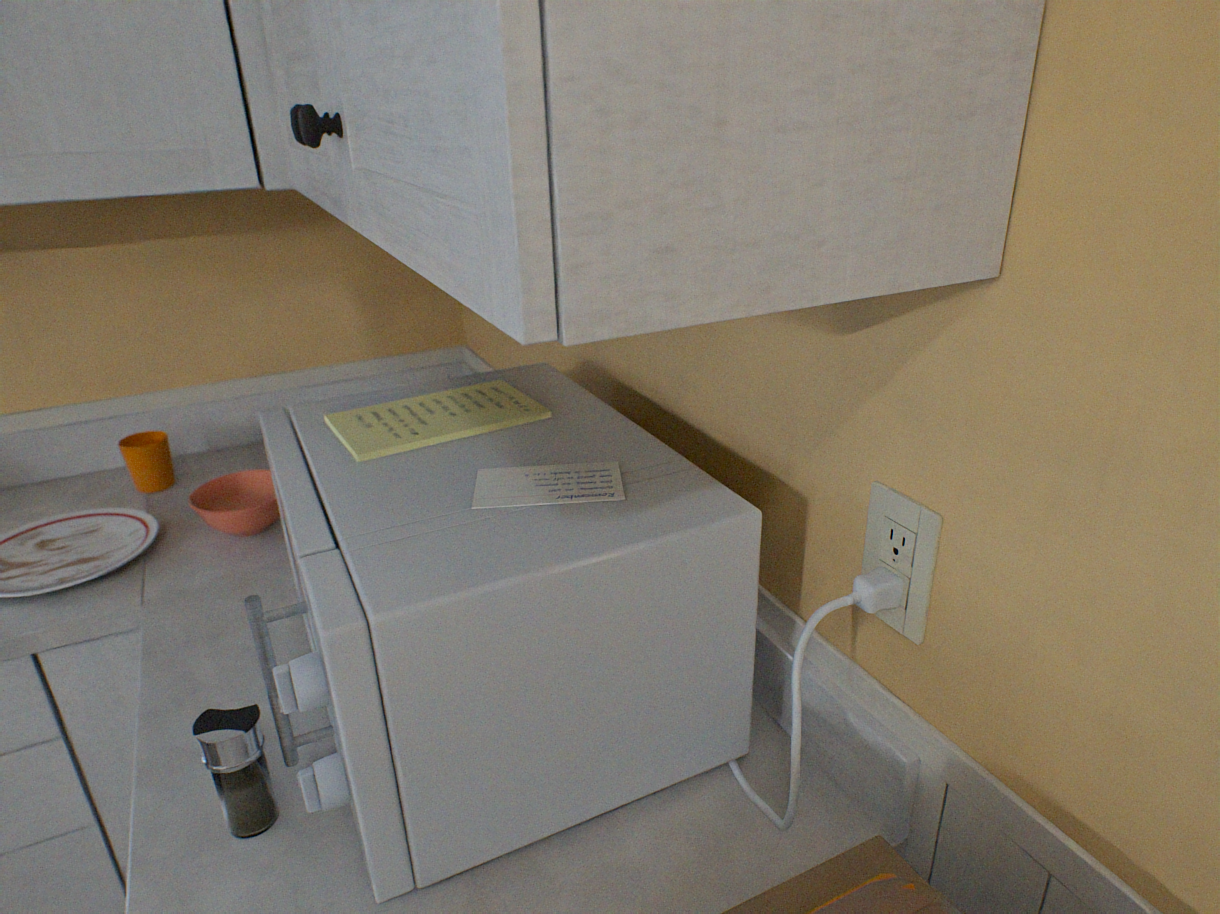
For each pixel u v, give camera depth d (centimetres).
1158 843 48.7
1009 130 46.2
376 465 75.8
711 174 38.9
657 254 39.1
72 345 136.1
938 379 56.6
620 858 67.9
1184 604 44.3
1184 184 40.1
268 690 67.1
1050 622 52.4
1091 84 43.1
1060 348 47.8
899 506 62.0
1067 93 44.3
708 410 85.3
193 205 136.6
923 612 62.0
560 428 83.1
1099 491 47.4
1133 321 43.7
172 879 67.2
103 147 103.7
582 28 33.8
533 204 35.8
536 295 37.4
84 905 117.5
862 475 65.7
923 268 47.1
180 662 93.3
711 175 38.9
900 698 67.1
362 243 150.6
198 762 79.0
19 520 126.5
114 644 106.6
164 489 135.0
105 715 109.5
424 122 48.2
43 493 135.2
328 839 70.4
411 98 49.7
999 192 47.6
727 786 74.6
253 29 103.9
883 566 64.9
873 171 43.0
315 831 71.2
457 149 43.5
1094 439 47.1
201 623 100.2
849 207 43.2
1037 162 46.7
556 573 58.8
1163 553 44.8
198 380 146.6
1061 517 50.1
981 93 44.4
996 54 43.9
